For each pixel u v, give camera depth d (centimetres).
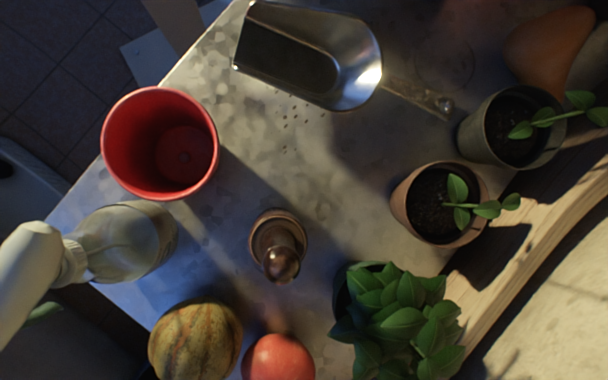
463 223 31.7
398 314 24.0
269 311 40.5
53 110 122.5
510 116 35.3
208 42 40.2
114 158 31.3
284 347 34.9
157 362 31.5
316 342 40.7
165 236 34.5
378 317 26.7
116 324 123.4
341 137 41.0
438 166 35.2
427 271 41.5
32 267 18.9
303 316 40.7
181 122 38.5
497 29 42.1
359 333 30.5
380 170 41.2
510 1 42.1
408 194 35.3
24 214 121.4
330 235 40.9
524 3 42.2
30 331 101.5
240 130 40.4
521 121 35.3
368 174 41.1
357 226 41.1
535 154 35.8
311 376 34.7
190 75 40.1
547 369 28.4
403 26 41.4
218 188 40.2
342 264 40.9
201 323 32.8
